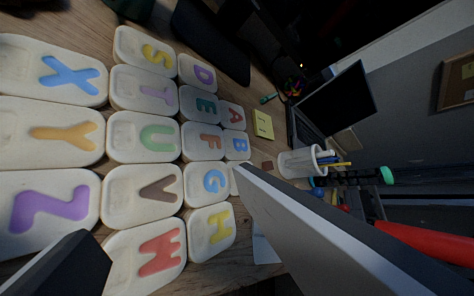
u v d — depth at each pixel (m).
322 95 0.489
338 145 0.788
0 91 0.118
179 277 0.174
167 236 0.162
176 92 0.217
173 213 0.171
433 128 0.826
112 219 0.135
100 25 0.189
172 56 0.232
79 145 0.141
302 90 0.525
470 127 0.787
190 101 0.233
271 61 0.559
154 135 0.180
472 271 2.204
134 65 0.188
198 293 0.183
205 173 0.213
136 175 0.156
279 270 0.291
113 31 0.198
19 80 0.126
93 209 0.135
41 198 0.118
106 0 0.194
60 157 0.130
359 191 0.721
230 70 0.340
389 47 0.537
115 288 0.125
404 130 0.870
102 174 0.153
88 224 0.130
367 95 0.505
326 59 0.373
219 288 0.203
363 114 0.583
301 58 0.374
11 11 0.140
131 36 0.197
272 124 0.434
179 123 0.228
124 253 0.135
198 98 0.245
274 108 0.472
